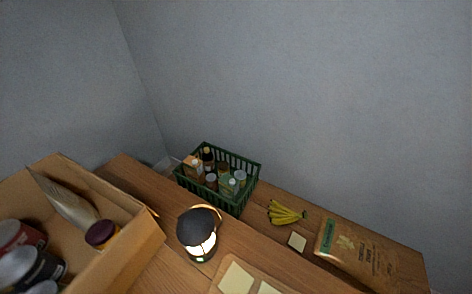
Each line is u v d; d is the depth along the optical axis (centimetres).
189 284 44.2
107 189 47.9
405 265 71.9
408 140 56.7
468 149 50.3
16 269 37.4
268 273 46.0
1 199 45.6
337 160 74.7
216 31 68.5
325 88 60.4
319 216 87.5
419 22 41.3
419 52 44.1
